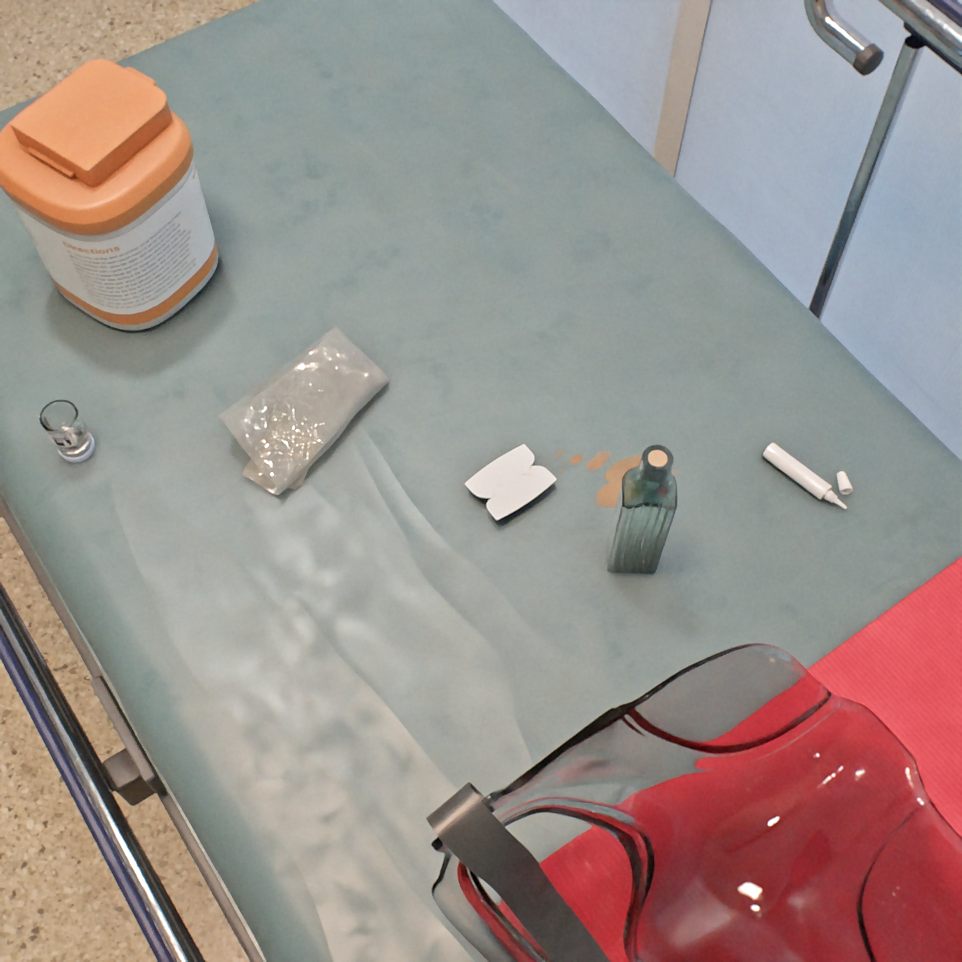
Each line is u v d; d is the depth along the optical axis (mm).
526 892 653
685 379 972
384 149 1093
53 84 2161
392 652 856
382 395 963
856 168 1156
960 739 823
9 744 1571
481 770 816
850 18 1062
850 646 856
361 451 937
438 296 1012
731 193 1351
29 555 1052
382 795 807
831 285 1089
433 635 863
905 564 892
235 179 1074
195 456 935
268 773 814
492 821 619
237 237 1042
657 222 1052
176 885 1485
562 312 1004
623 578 885
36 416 951
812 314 1018
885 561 893
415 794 807
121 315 969
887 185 1132
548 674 849
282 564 890
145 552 895
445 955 757
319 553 894
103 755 1564
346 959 756
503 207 1060
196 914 1469
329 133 1102
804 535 903
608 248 1038
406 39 1163
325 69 1144
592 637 862
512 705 838
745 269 1027
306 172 1079
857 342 1296
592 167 1083
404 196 1065
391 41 1162
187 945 889
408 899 774
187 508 913
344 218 1053
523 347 986
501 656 855
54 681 1054
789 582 884
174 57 1150
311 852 789
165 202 903
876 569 889
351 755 820
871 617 871
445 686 844
